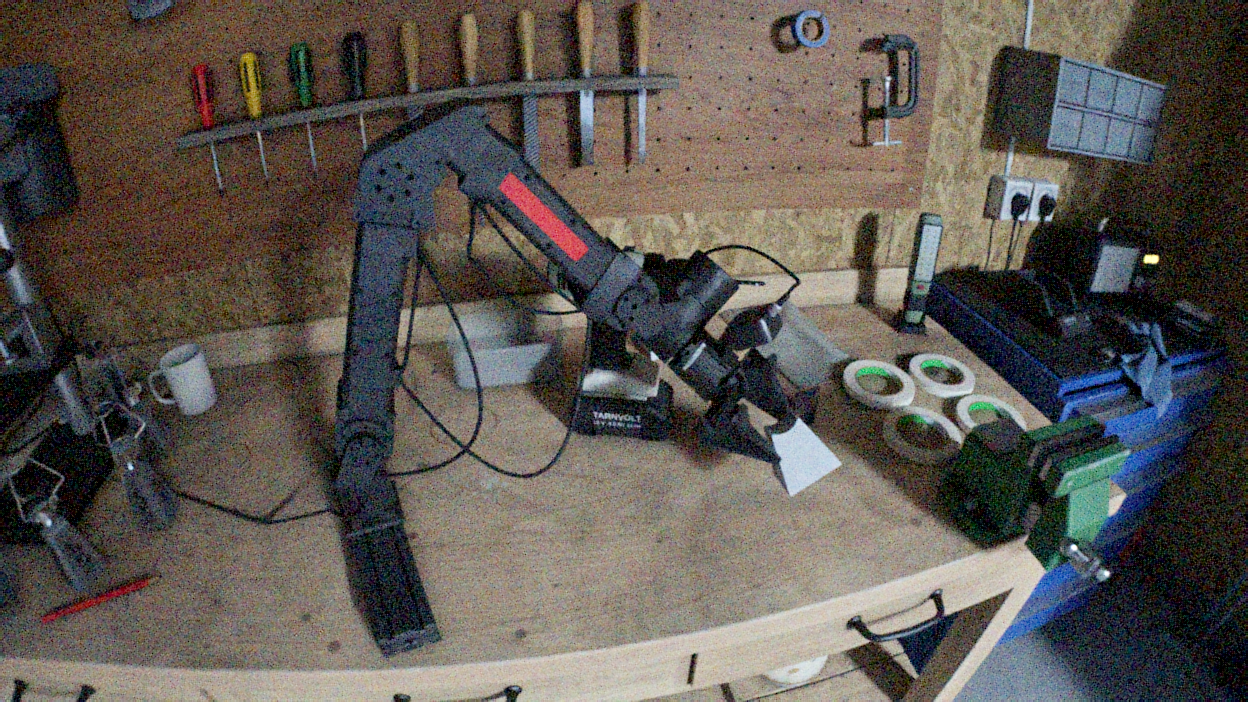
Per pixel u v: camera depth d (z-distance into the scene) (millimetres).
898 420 792
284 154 792
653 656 540
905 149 983
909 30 866
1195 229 1227
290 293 933
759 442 603
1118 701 1112
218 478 701
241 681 468
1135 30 939
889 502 672
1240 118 1015
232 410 839
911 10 847
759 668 669
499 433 803
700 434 582
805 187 990
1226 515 1167
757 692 1127
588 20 748
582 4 737
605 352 756
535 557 618
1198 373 869
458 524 657
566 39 798
